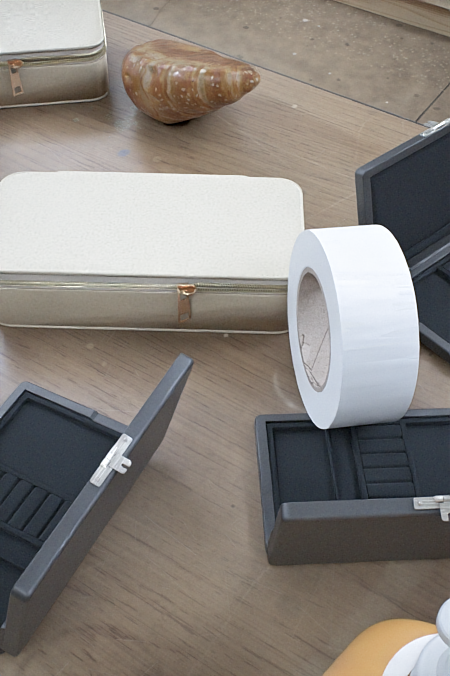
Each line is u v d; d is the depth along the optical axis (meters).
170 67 0.648
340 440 0.499
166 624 0.430
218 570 0.449
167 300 0.538
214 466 0.492
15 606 0.352
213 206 0.564
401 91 2.078
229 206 0.564
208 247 0.538
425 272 0.586
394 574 0.449
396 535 0.397
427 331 0.548
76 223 0.551
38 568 0.349
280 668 0.416
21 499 0.467
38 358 0.543
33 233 0.544
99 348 0.549
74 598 0.438
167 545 0.459
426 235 0.584
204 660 0.418
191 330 0.558
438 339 0.544
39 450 0.492
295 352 0.521
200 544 0.459
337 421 0.456
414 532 0.393
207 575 0.448
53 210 0.559
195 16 2.302
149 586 0.443
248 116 0.718
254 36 2.238
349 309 0.427
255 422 0.501
